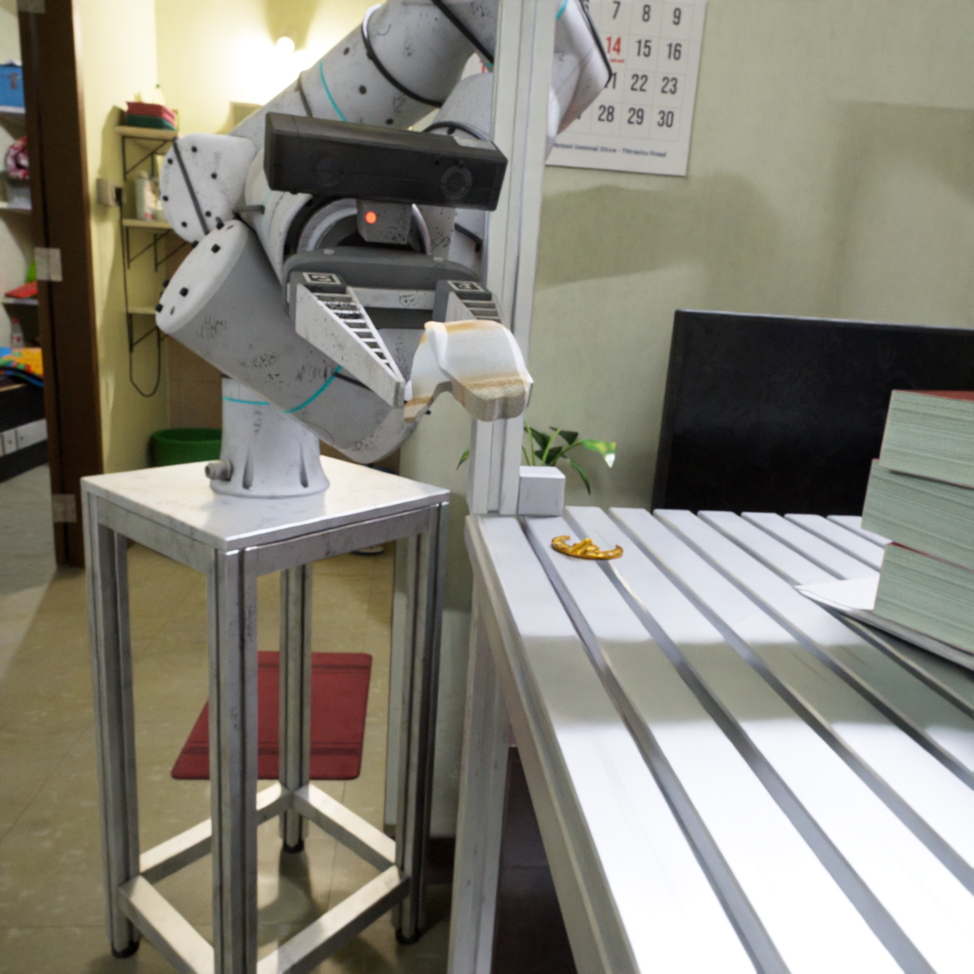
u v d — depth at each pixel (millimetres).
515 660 413
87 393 2605
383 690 2034
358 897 1149
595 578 513
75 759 1660
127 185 2835
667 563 554
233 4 3062
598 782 291
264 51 3111
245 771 898
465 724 714
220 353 562
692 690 390
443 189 406
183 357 3362
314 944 1062
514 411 316
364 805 1571
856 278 1186
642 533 626
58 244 2498
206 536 835
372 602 2614
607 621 443
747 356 1016
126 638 1073
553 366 1178
